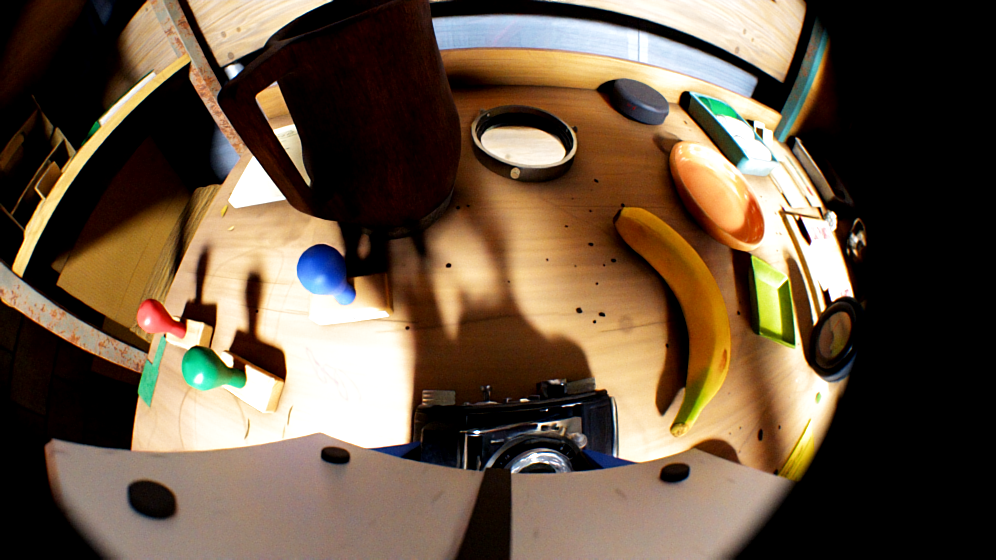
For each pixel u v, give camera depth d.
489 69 0.352
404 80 0.130
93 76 0.300
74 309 0.436
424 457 0.071
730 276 0.142
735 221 0.160
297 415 0.157
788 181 0.154
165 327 0.161
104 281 0.304
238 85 0.085
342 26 0.098
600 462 0.055
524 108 0.296
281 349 0.190
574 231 0.209
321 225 0.259
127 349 0.201
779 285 0.102
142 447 0.124
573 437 0.082
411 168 0.165
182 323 0.188
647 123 0.267
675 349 0.131
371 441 0.143
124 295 0.357
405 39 0.116
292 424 0.153
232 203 0.298
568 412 0.116
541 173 0.236
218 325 0.209
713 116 0.223
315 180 0.171
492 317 0.182
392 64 0.121
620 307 0.164
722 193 0.182
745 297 0.124
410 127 0.151
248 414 0.158
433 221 0.232
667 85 0.288
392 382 0.166
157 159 0.448
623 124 0.284
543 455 0.078
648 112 0.254
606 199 0.222
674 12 0.211
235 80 0.089
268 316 0.209
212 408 0.160
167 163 0.491
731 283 0.138
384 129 0.145
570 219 0.217
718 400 0.092
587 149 0.264
